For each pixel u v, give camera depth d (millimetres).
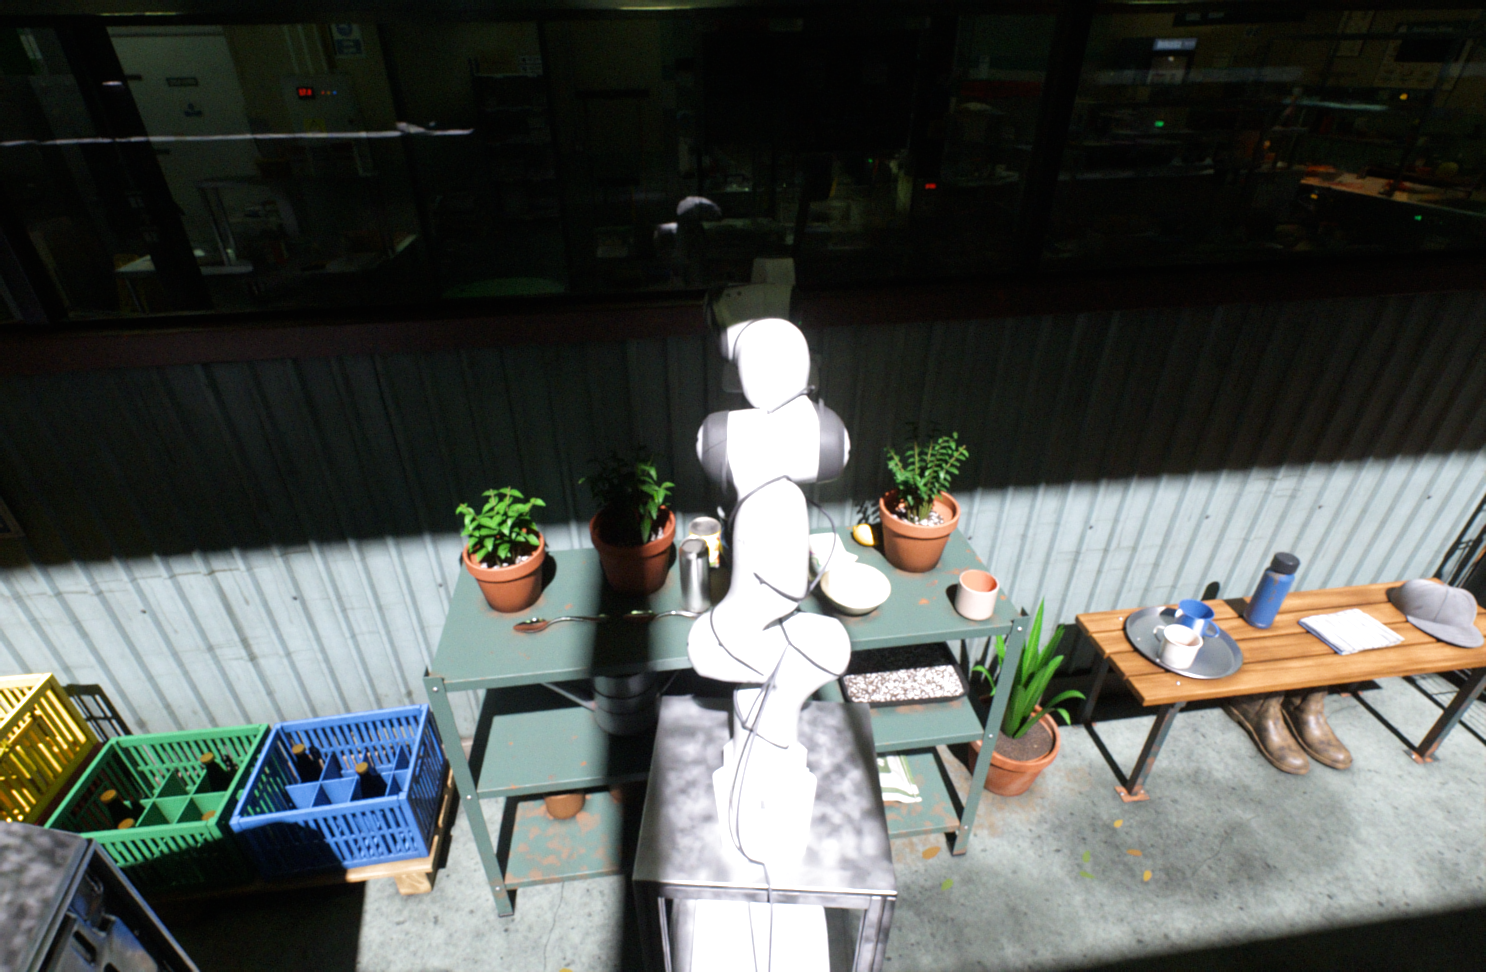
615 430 1713
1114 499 2018
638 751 1674
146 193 3393
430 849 1887
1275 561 1975
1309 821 2037
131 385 1516
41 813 1714
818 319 1601
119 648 1855
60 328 1464
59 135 5848
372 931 1818
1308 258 1737
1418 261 1762
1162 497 2036
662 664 1460
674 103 5681
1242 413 1915
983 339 1711
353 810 1731
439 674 1429
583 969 1736
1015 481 1937
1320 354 1854
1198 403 1885
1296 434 1966
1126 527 2078
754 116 4073
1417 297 1797
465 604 1610
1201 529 2103
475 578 1545
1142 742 2275
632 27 5385
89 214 6114
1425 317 1836
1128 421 1886
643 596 1625
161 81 6416
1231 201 4713
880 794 1287
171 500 1649
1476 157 7531
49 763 1745
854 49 3964
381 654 1974
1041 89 6084
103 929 1106
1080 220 4504
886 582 1564
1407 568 2308
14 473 1582
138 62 6325
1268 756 2204
